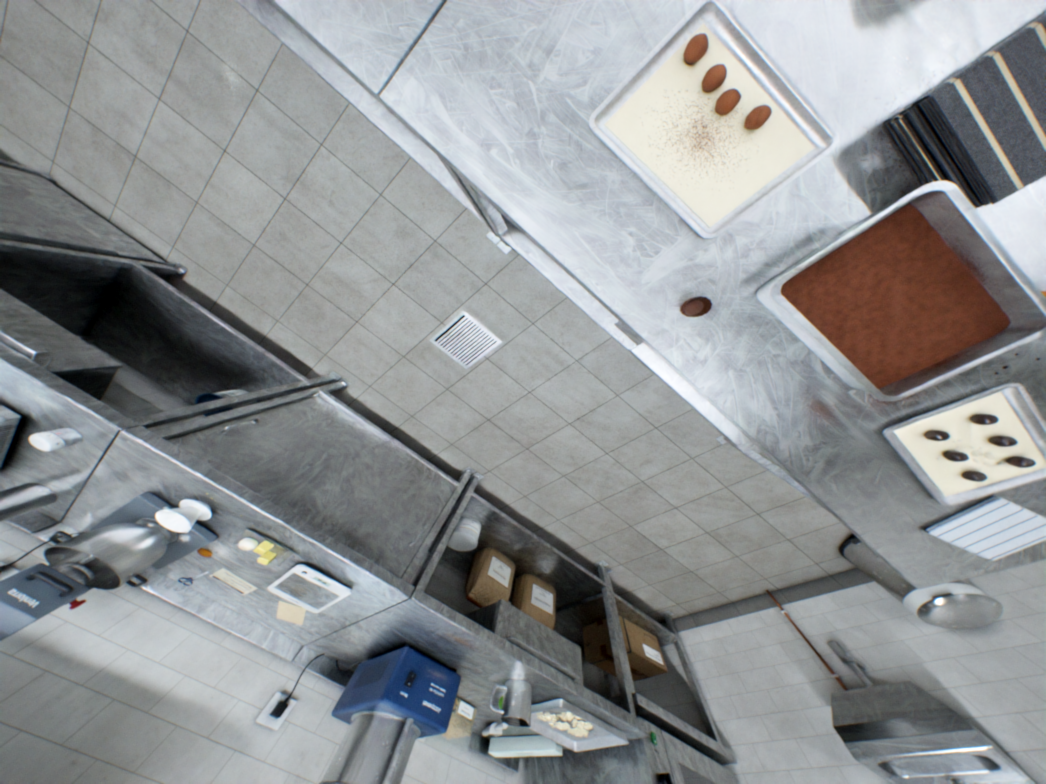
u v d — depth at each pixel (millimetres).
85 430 812
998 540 605
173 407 1564
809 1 351
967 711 1183
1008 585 1373
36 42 1166
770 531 1721
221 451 977
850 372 458
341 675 1189
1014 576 1384
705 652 1866
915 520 621
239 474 959
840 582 1747
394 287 1396
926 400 520
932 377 452
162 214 1384
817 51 366
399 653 1039
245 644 1097
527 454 1701
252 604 1097
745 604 1948
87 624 916
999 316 432
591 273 500
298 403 1349
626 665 1452
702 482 1638
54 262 1167
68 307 1337
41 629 861
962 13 341
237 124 1199
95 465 871
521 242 1084
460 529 1585
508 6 382
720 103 381
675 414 1491
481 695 1179
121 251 1311
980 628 1324
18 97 1254
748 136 403
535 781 1291
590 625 1967
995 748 979
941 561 655
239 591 1067
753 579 1893
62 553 795
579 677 1124
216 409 1068
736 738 1495
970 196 378
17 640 826
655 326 523
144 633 971
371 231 1306
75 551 818
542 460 1706
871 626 1528
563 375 1477
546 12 380
